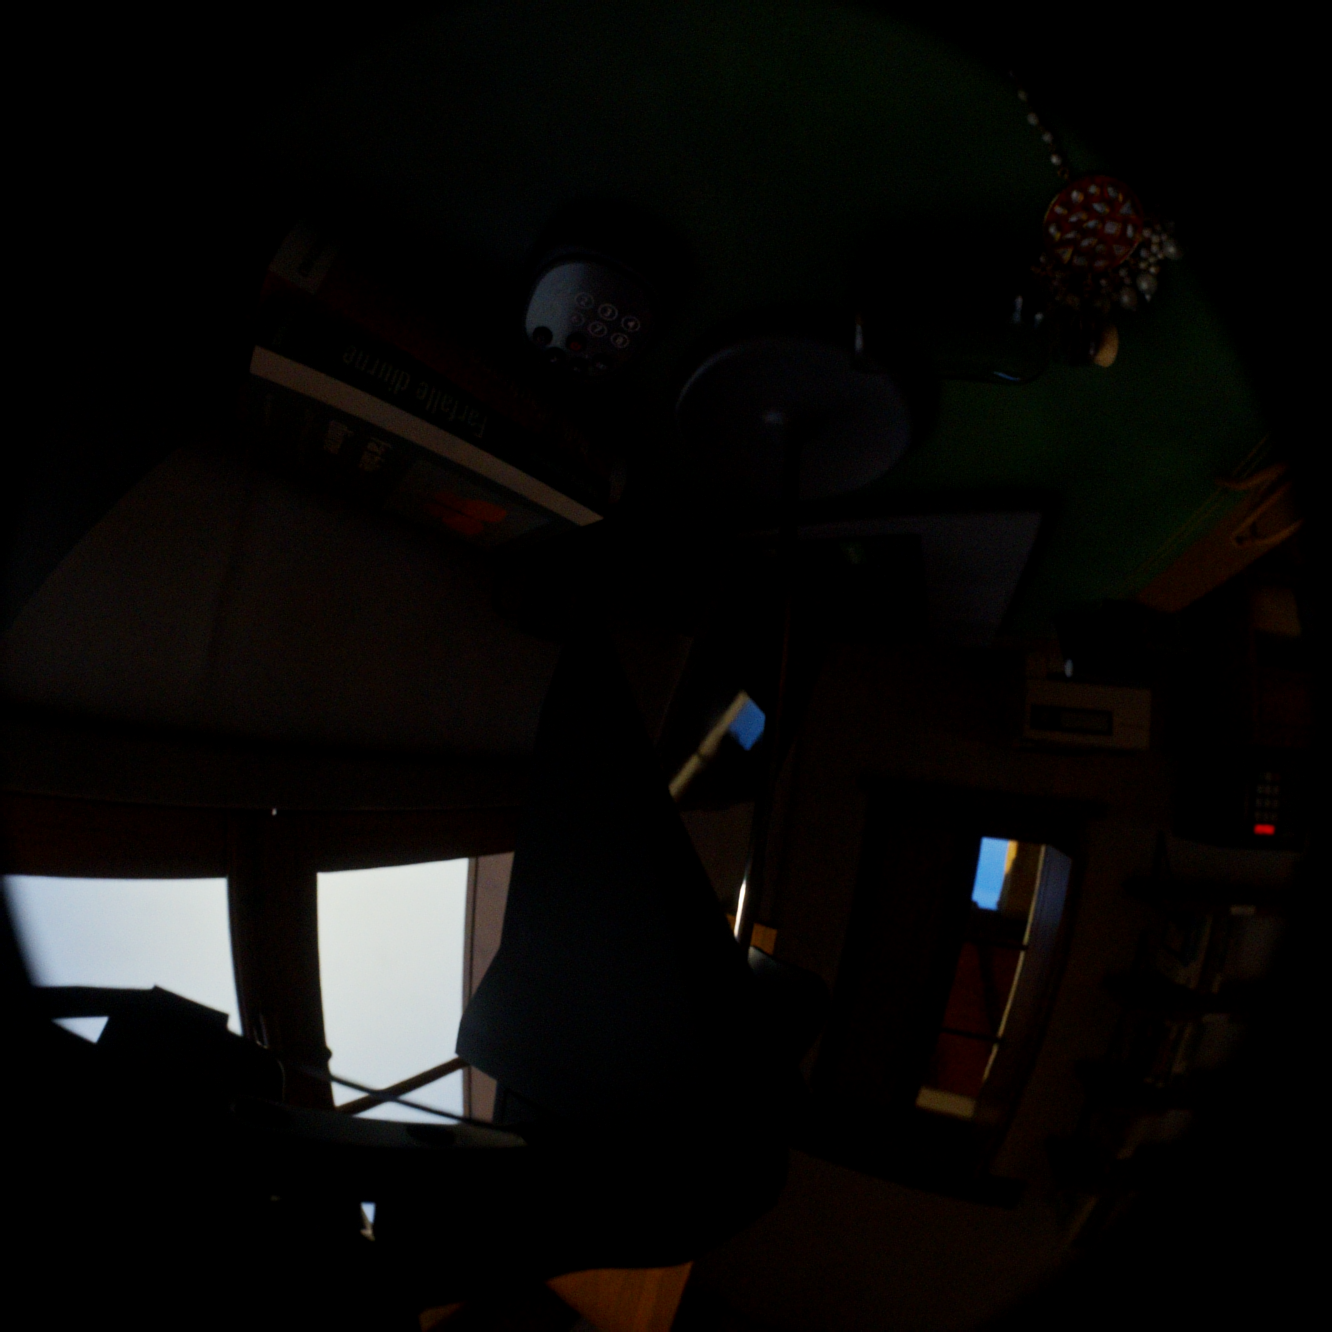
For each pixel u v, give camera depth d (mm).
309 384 126
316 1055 358
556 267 118
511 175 92
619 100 68
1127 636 266
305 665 282
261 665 252
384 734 347
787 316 137
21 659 99
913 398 155
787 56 51
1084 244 63
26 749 95
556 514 243
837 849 1492
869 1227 1066
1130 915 862
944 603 351
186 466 183
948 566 282
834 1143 1251
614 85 64
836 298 127
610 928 51
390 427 161
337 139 65
